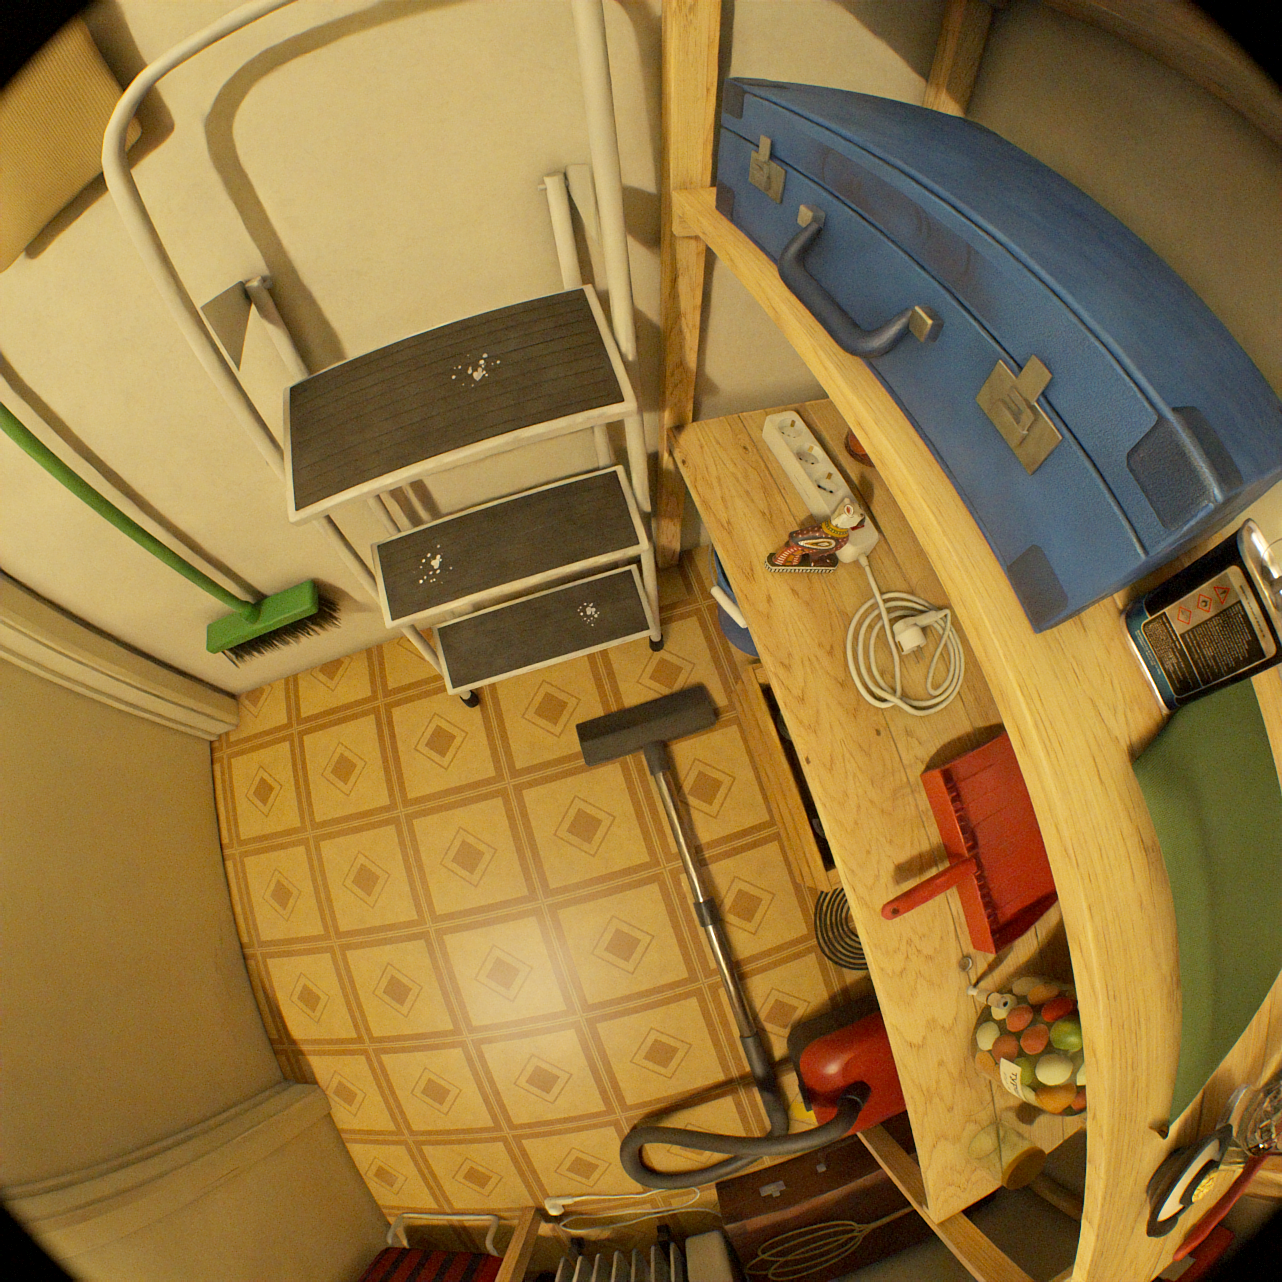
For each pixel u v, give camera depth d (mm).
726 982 857
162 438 438
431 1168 716
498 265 454
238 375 431
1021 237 149
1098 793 202
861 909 526
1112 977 166
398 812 1008
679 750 1050
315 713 1081
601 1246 645
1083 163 216
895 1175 500
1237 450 111
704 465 727
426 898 949
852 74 284
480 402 443
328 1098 764
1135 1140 114
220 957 791
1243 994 133
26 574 436
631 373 498
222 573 708
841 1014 800
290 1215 416
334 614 958
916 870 538
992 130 284
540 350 452
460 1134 759
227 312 311
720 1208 621
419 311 472
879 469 289
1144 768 192
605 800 1019
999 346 186
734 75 291
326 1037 824
